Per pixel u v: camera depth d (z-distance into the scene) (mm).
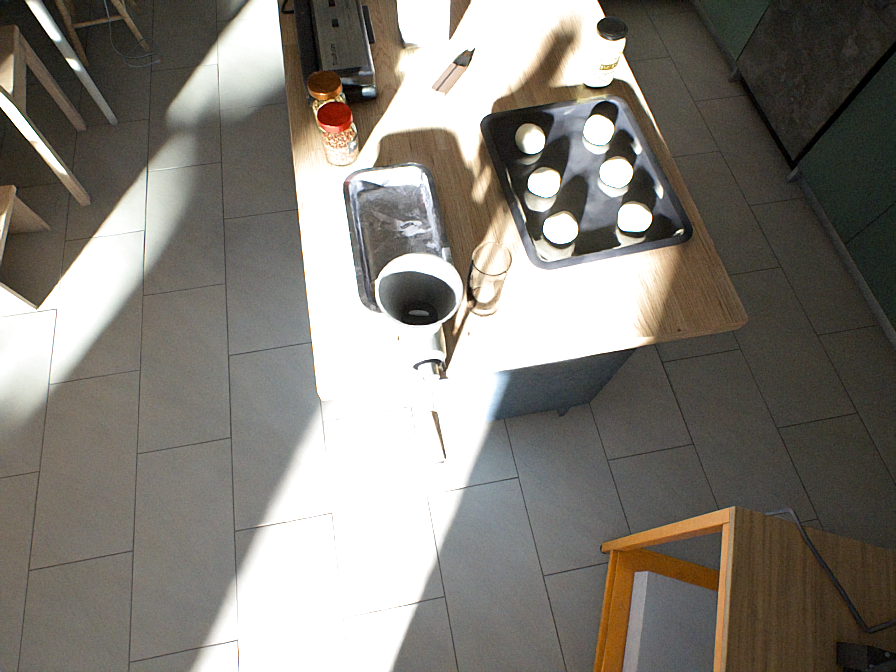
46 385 1861
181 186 2221
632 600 1468
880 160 1837
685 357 1945
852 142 1929
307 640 1558
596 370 1463
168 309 1988
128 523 1680
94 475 1738
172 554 1646
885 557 917
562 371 1417
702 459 1793
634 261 1025
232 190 2217
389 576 1631
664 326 969
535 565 1651
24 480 1728
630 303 987
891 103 1768
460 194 1083
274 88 2460
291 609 1590
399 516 1703
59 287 2020
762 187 2272
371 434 1809
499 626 1581
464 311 974
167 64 2511
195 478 1740
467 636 1569
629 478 1764
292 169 2268
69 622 1566
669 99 2474
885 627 842
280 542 1665
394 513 1706
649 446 1809
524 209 1069
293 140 1134
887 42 1736
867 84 1838
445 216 1060
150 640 1551
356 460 1772
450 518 1702
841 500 1747
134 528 1676
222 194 2210
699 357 1945
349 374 921
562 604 1608
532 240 1037
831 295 2061
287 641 1556
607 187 1096
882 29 1745
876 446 1822
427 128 1154
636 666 1329
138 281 2034
